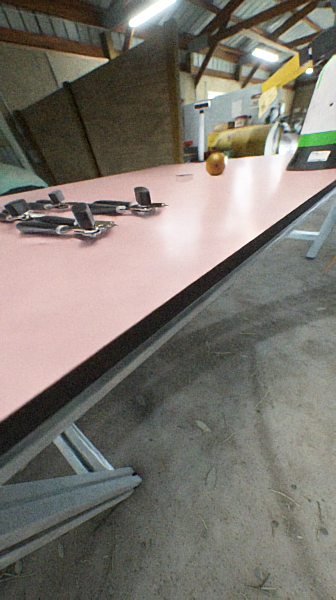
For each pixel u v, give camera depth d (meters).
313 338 0.885
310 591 0.399
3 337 0.133
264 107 0.555
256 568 0.427
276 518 0.480
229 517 0.490
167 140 2.051
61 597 0.426
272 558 0.435
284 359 0.818
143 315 0.135
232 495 0.520
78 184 1.057
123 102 2.040
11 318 0.149
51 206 0.482
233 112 4.500
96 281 0.180
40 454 0.644
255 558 0.438
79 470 0.440
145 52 1.655
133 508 0.521
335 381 0.724
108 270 0.195
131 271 0.188
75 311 0.147
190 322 1.054
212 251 0.204
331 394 0.690
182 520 0.495
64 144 2.957
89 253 0.238
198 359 0.865
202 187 0.530
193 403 0.718
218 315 1.073
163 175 0.926
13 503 0.198
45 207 0.487
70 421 0.147
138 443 0.637
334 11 0.420
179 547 0.462
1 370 0.111
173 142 1.997
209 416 0.678
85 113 2.386
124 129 2.240
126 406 0.736
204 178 0.674
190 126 5.189
